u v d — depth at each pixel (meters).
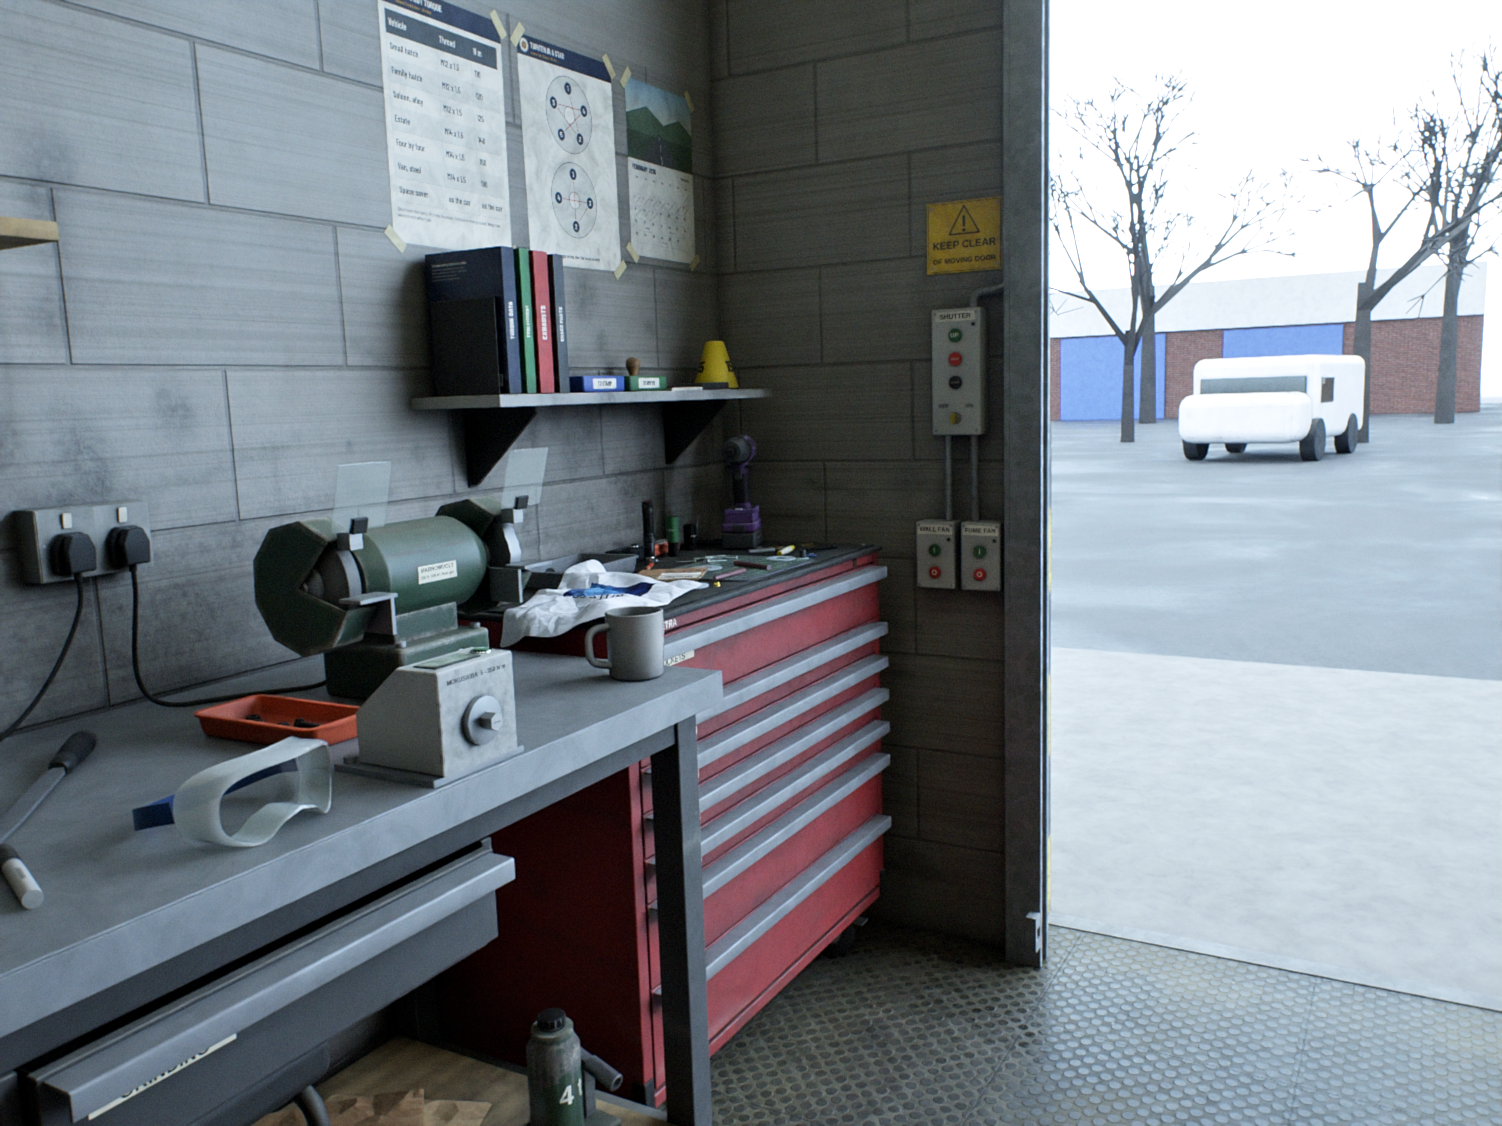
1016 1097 2.174
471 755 1.252
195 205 1.668
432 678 1.205
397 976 1.186
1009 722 2.607
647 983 1.908
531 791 1.391
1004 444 2.526
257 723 1.372
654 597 1.978
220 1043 1.012
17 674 1.483
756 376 2.870
